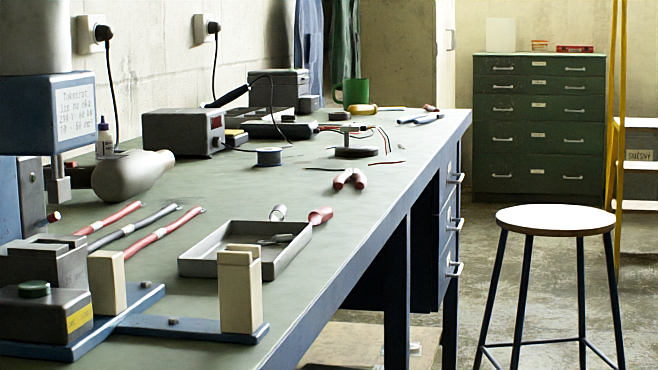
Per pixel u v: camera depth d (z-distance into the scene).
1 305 0.757
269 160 1.758
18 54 0.779
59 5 0.792
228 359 0.759
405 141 2.082
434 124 2.404
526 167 5.561
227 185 1.567
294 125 2.144
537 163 5.540
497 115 5.546
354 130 1.854
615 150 4.169
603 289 3.826
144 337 0.815
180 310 0.891
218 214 1.334
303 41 3.437
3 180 0.864
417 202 2.336
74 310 0.760
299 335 0.859
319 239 1.172
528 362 3.036
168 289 0.963
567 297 3.734
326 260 1.070
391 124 2.418
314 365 2.282
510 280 4.004
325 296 0.958
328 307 0.973
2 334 0.762
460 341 3.261
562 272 4.105
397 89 4.567
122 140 2.201
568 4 5.922
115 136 2.164
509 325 3.415
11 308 0.755
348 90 2.757
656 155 5.508
